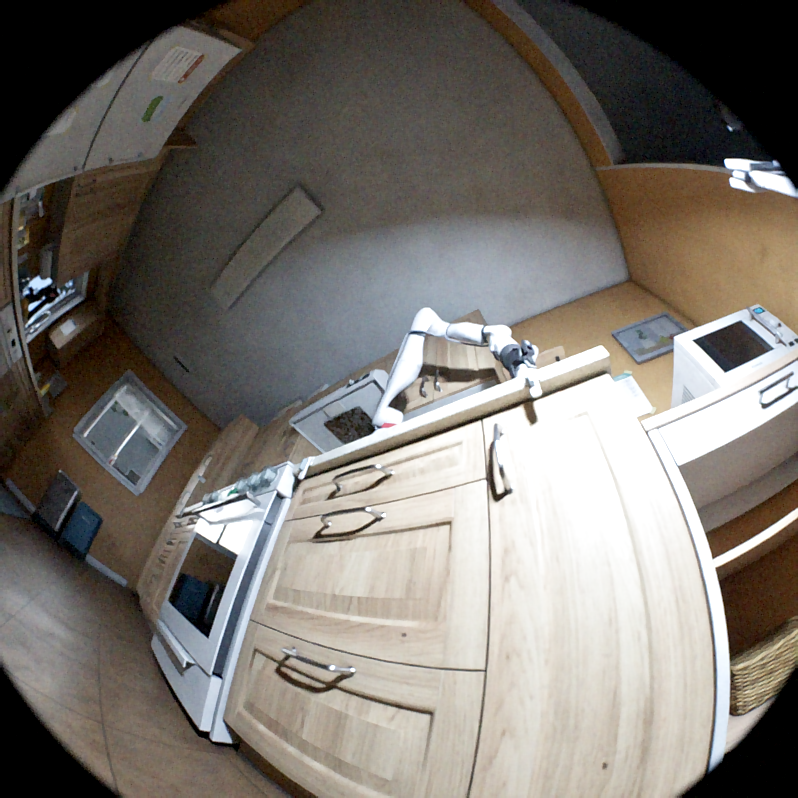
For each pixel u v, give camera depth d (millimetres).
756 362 296
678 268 778
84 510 1378
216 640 454
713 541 426
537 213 1276
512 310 1807
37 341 1032
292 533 679
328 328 2134
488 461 481
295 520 712
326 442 1958
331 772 192
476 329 901
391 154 1149
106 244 1061
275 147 1092
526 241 1432
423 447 612
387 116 950
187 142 751
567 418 435
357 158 1180
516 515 380
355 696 299
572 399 448
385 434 668
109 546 1643
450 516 450
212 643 453
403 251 1631
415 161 1172
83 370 1755
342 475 645
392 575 432
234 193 1322
